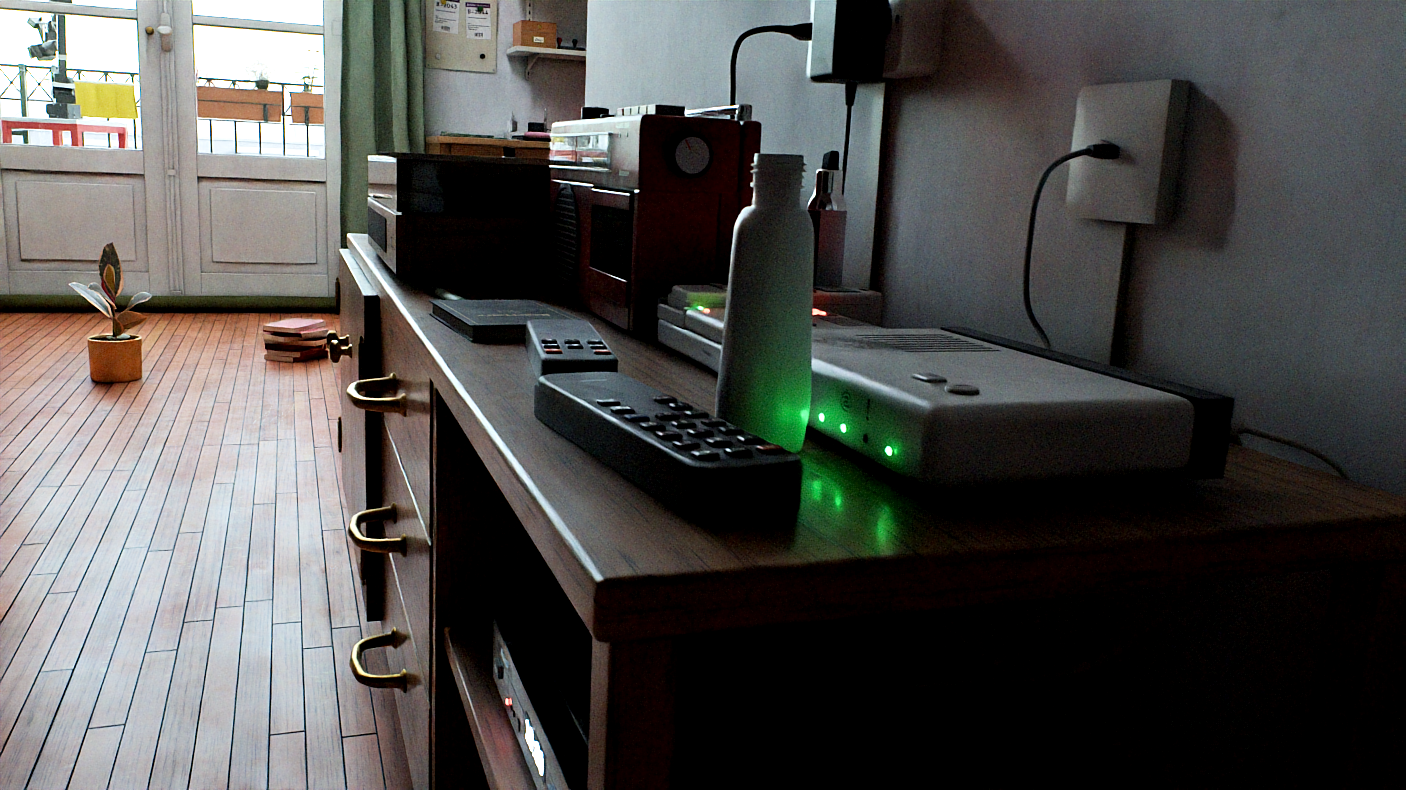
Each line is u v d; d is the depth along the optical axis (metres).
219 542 1.942
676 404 0.500
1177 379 0.655
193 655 1.509
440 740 0.823
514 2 4.834
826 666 0.665
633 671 0.366
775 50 1.180
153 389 3.111
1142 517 0.446
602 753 0.373
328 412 2.941
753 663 0.664
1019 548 0.404
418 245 1.088
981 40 0.832
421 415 0.843
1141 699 0.688
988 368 0.528
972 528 0.421
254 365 3.522
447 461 0.784
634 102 1.660
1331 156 0.556
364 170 4.542
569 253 1.011
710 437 0.451
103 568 1.798
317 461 2.476
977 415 0.441
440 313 0.884
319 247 4.778
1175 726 0.662
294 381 3.311
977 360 0.550
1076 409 0.457
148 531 1.980
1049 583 0.410
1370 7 0.534
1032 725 0.689
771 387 0.494
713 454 0.418
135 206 4.509
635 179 0.820
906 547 0.396
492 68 4.851
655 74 1.563
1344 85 0.548
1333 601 0.502
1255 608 0.605
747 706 0.611
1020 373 0.519
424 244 1.090
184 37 4.439
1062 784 0.622
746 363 0.487
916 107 0.919
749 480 0.411
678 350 0.761
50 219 4.410
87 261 4.490
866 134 0.999
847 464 0.506
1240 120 0.608
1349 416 0.549
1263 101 0.593
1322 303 0.562
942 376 0.501
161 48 4.405
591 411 0.496
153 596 1.698
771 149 1.195
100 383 3.154
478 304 0.899
